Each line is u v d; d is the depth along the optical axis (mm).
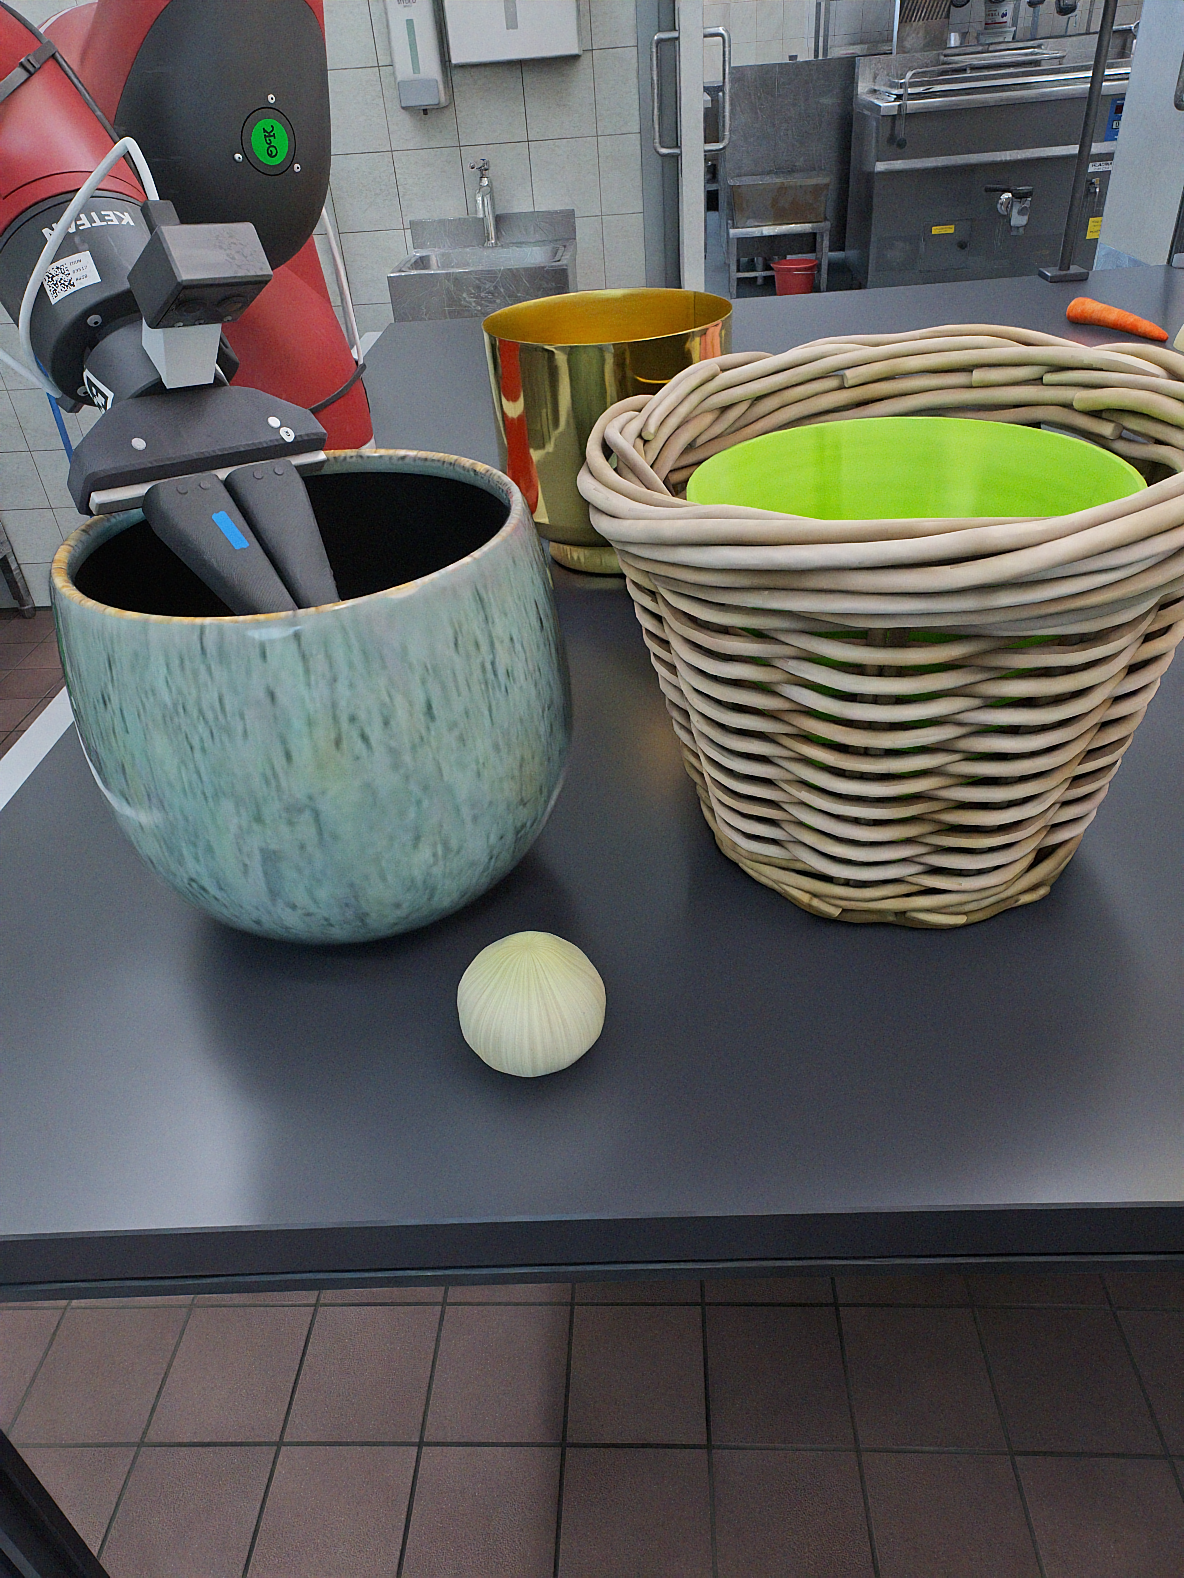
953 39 5833
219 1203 434
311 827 452
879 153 4992
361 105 2383
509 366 819
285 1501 1143
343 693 429
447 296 2285
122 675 434
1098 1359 1206
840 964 520
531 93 2357
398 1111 465
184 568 581
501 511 546
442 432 1298
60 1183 448
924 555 375
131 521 538
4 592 3086
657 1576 1066
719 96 6439
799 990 508
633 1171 433
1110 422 533
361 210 2498
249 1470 1171
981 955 519
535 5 2161
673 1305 1286
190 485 484
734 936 541
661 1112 455
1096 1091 450
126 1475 1177
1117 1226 415
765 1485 1124
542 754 508
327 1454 1177
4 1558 627
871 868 506
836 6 8851
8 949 571
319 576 501
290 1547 1109
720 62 9085
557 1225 421
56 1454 1200
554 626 513
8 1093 489
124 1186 444
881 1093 456
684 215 2117
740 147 5911
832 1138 439
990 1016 487
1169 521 379
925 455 589
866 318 1633
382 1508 1131
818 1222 417
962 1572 1053
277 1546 1110
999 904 529
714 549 407
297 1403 1224
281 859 460
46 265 468
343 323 2637
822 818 494
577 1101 463
